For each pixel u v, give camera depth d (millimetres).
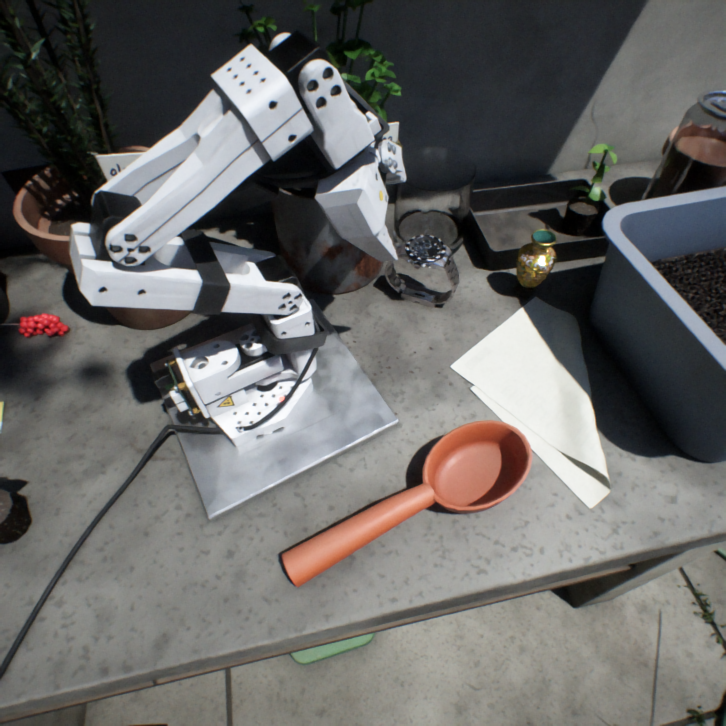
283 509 393
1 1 284
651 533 378
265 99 234
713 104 455
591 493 397
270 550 373
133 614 347
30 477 413
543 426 435
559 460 416
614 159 513
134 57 476
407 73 542
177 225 259
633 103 632
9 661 328
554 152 667
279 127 247
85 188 410
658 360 409
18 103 338
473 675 1034
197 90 511
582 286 546
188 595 354
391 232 609
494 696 1011
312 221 462
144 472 414
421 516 388
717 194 447
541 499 395
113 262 268
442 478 402
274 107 240
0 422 444
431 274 561
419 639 1077
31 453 427
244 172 259
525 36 537
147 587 358
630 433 431
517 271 511
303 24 484
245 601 351
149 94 504
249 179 312
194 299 300
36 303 540
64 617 347
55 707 732
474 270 564
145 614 347
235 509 390
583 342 496
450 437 390
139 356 492
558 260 566
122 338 507
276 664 1051
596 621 1094
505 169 672
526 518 386
